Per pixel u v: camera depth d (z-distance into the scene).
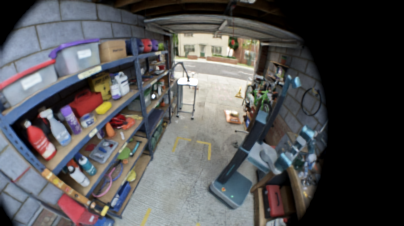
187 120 2.755
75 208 0.652
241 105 3.175
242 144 0.856
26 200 0.464
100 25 0.883
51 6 0.370
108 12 0.889
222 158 1.784
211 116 2.807
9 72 0.322
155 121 1.874
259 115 0.674
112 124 1.235
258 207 0.885
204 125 2.546
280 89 1.362
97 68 0.610
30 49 0.404
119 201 1.212
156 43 1.321
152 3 1.073
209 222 1.041
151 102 1.695
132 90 1.171
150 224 1.120
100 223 0.869
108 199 0.962
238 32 1.532
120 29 1.165
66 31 0.601
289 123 1.112
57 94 0.728
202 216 1.122
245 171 1.492
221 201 1.177
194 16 0.974
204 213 1.148
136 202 1.368
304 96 0.765
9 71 0.320
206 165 1.730
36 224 0.482
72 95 0.870
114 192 1.025
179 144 2.168
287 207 0.590
